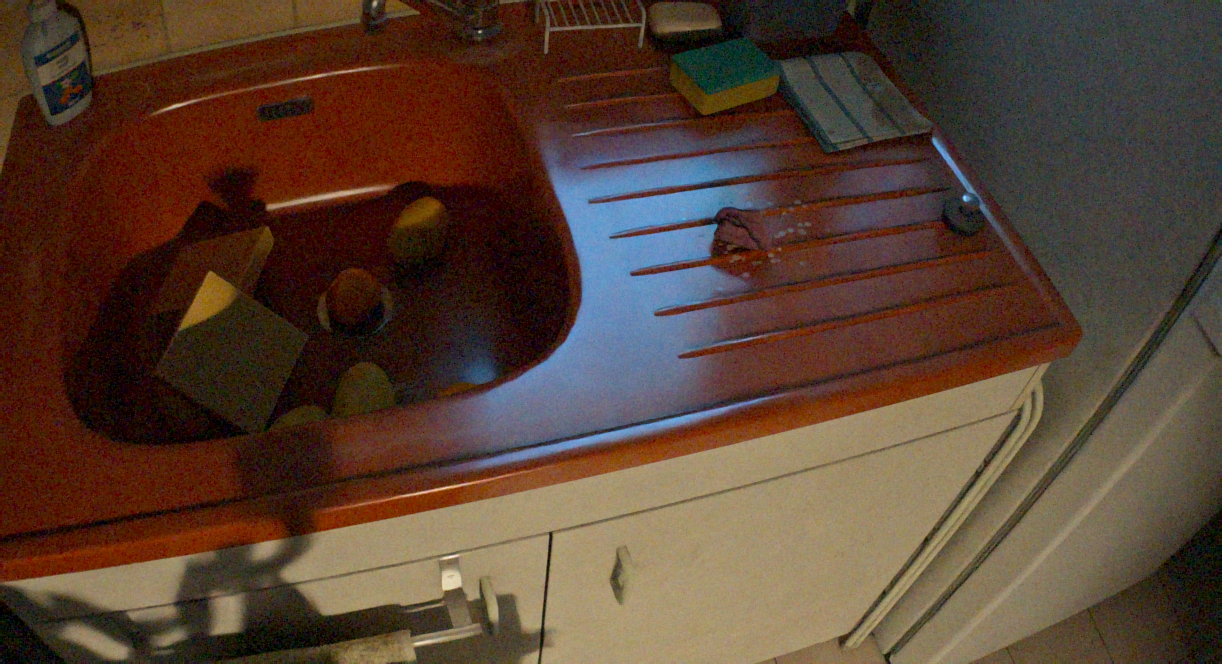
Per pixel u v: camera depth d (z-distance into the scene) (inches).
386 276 40.26
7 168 32.50
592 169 35.21
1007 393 35.48
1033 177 37.14
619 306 31.30
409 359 37.74
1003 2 36.24
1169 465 37.08
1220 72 25.82
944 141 38.49
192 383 32.57
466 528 30.02
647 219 33.87
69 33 32.12
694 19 40.44
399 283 40.09
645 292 31.77
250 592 29.39
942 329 32.15
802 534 39.51
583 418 28.52
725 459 31.72
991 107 38.85
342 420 27.61
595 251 32.68
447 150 41.65
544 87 38.00
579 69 38.98
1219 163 26.89
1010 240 35.20
